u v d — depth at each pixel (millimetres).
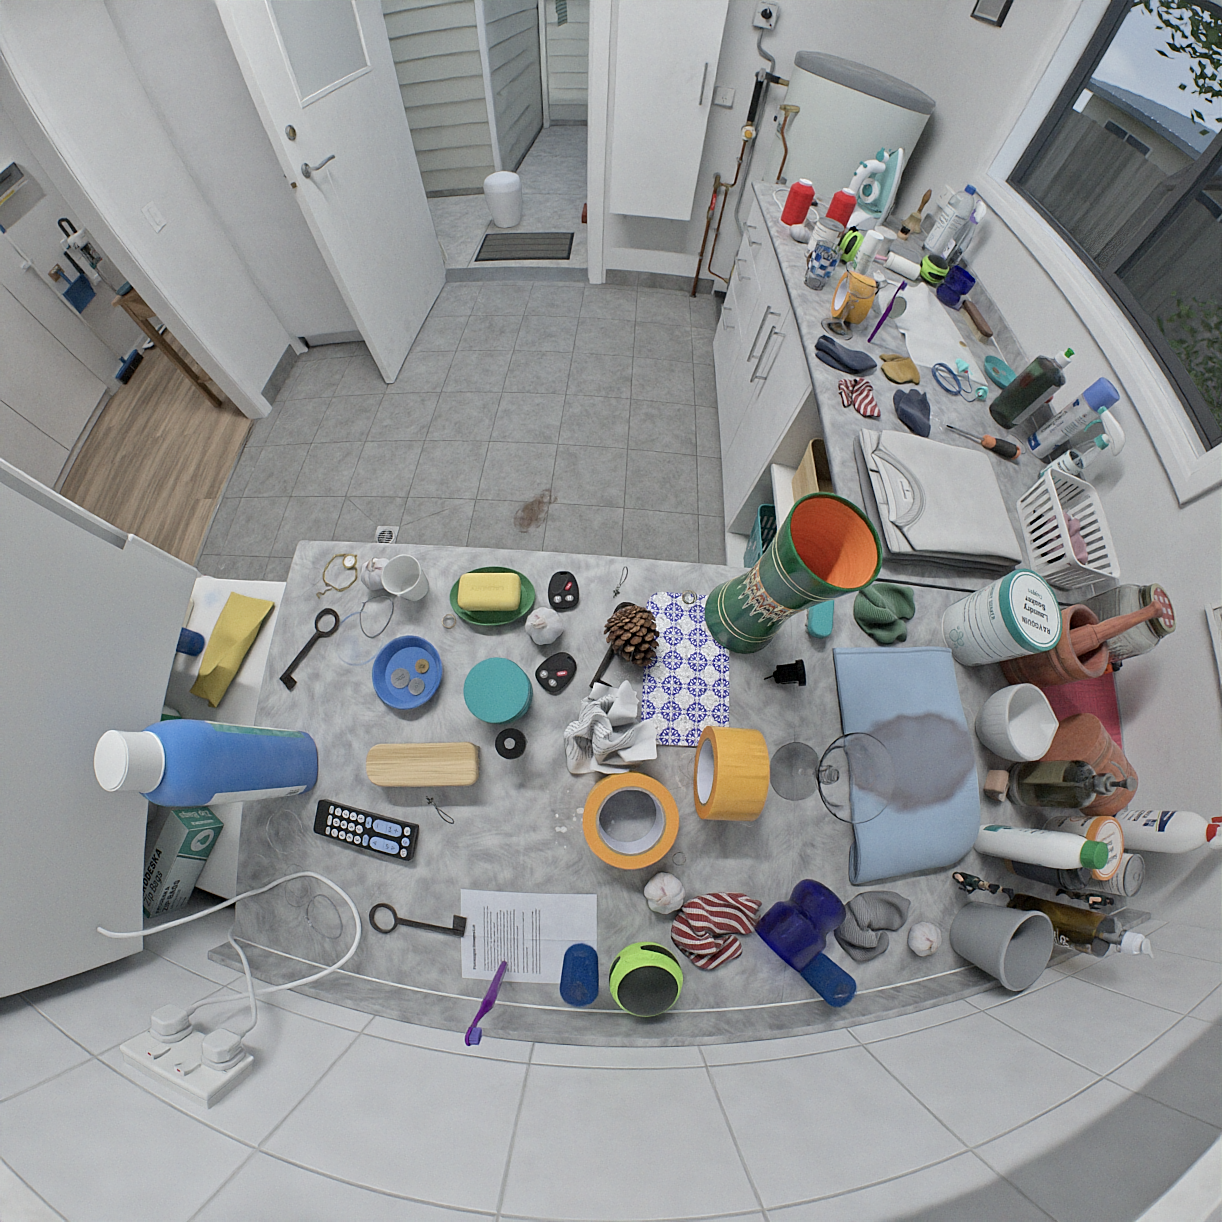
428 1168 191
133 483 1651
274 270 1408
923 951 452
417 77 1609
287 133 744
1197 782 408
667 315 2063
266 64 535
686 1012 454
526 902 493
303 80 689
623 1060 368
